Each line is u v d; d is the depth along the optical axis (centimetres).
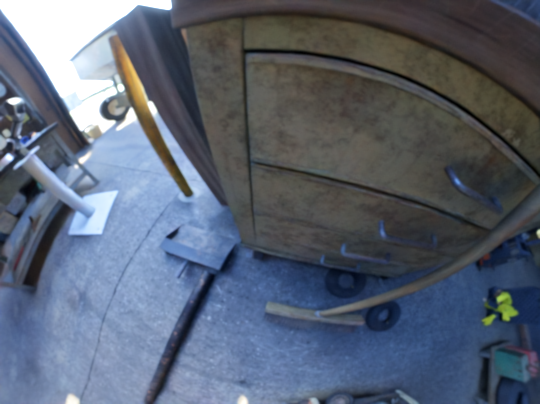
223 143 21.0
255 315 65.9
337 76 9.3
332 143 16.1
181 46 26.7
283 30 6.1
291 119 14.9
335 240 39.4
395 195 20.1
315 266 81.4
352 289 67.5
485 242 9.6
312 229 37.1
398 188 18.3
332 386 33.5
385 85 8.3
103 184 117.7
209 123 18.2
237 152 22.0
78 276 66.4
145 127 54.6
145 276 74.7
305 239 44.1
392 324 52.0
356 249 41.4
